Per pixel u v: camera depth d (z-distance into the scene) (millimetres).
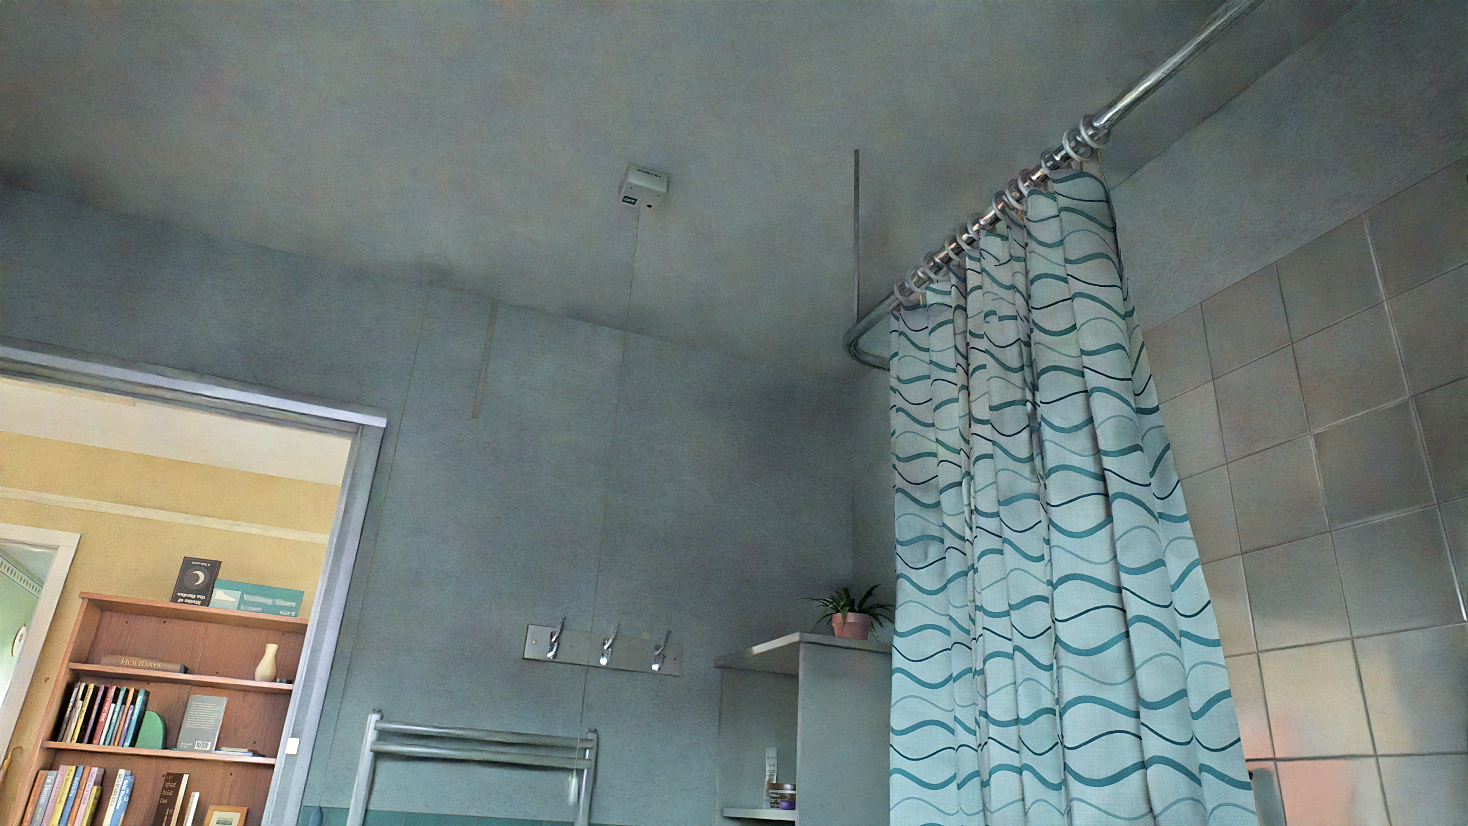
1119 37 1572
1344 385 1368
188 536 3839
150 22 1674
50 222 2175
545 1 1576
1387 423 1297
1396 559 1248
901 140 1839
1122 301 1066
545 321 2555
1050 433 1032
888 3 1537
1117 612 932
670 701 2315
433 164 1998
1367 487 1305
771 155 1904
